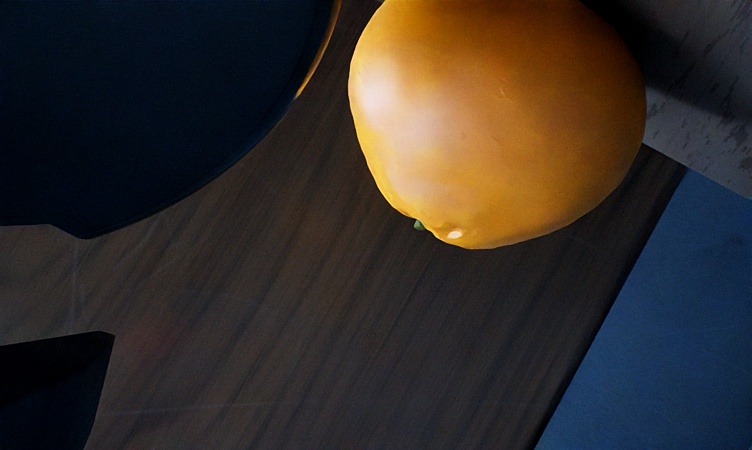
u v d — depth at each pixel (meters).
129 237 0.476
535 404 0.481
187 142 0.293
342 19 0.490
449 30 0.307
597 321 0.487
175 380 0.472
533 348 0.483
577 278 0.487
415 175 0.316
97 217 0.305
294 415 0.474
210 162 0.298
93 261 0.474
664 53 0.326
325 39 0.282
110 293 0.473
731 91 0.325
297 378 0.475
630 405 1.014
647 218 0.492
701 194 1.040
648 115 0.367
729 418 1.012
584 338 0.485
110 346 0.147
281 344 0.476
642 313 1.026
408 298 0.482
